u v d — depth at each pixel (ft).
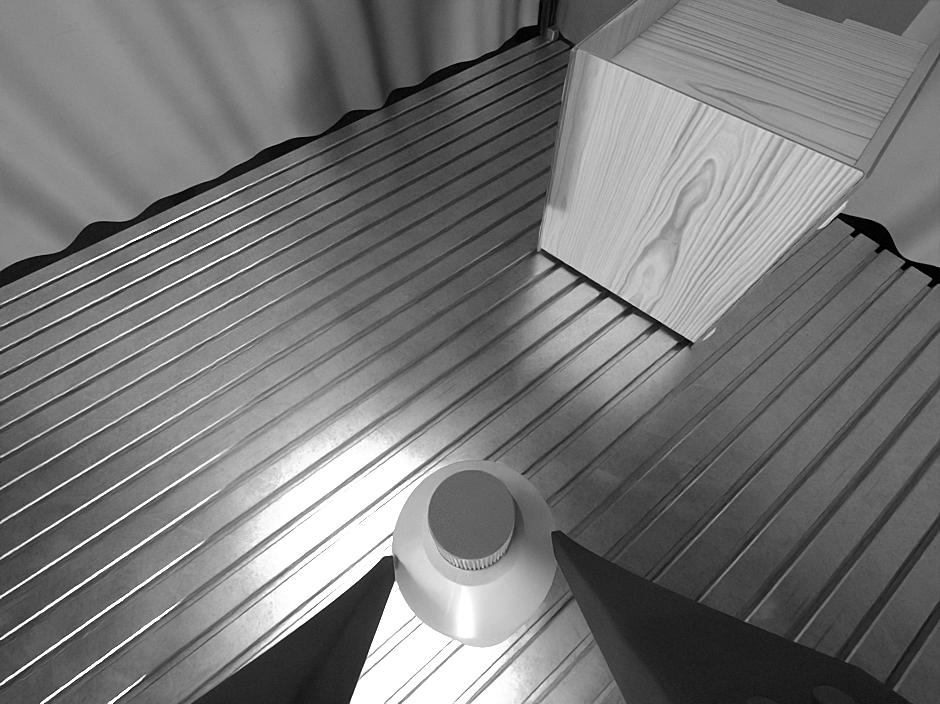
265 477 1.539
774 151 1.047
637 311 1.848
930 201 1.852
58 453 1.584
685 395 1.670
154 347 1.813
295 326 1.826
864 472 1.562
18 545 1.443
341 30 2.117
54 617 1.347
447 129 2.406
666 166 1.267
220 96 2.013
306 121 2.308
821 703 0.171
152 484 1.531
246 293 1.916
